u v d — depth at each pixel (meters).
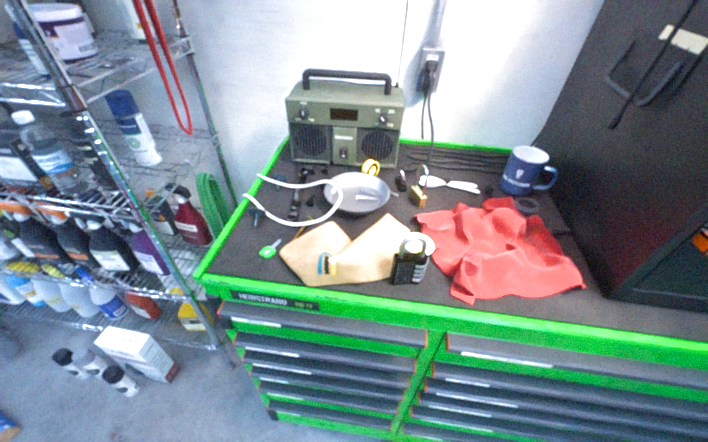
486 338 0.558
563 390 0.613
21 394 1.368
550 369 0.603
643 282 0.503
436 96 0.941
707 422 0.658
